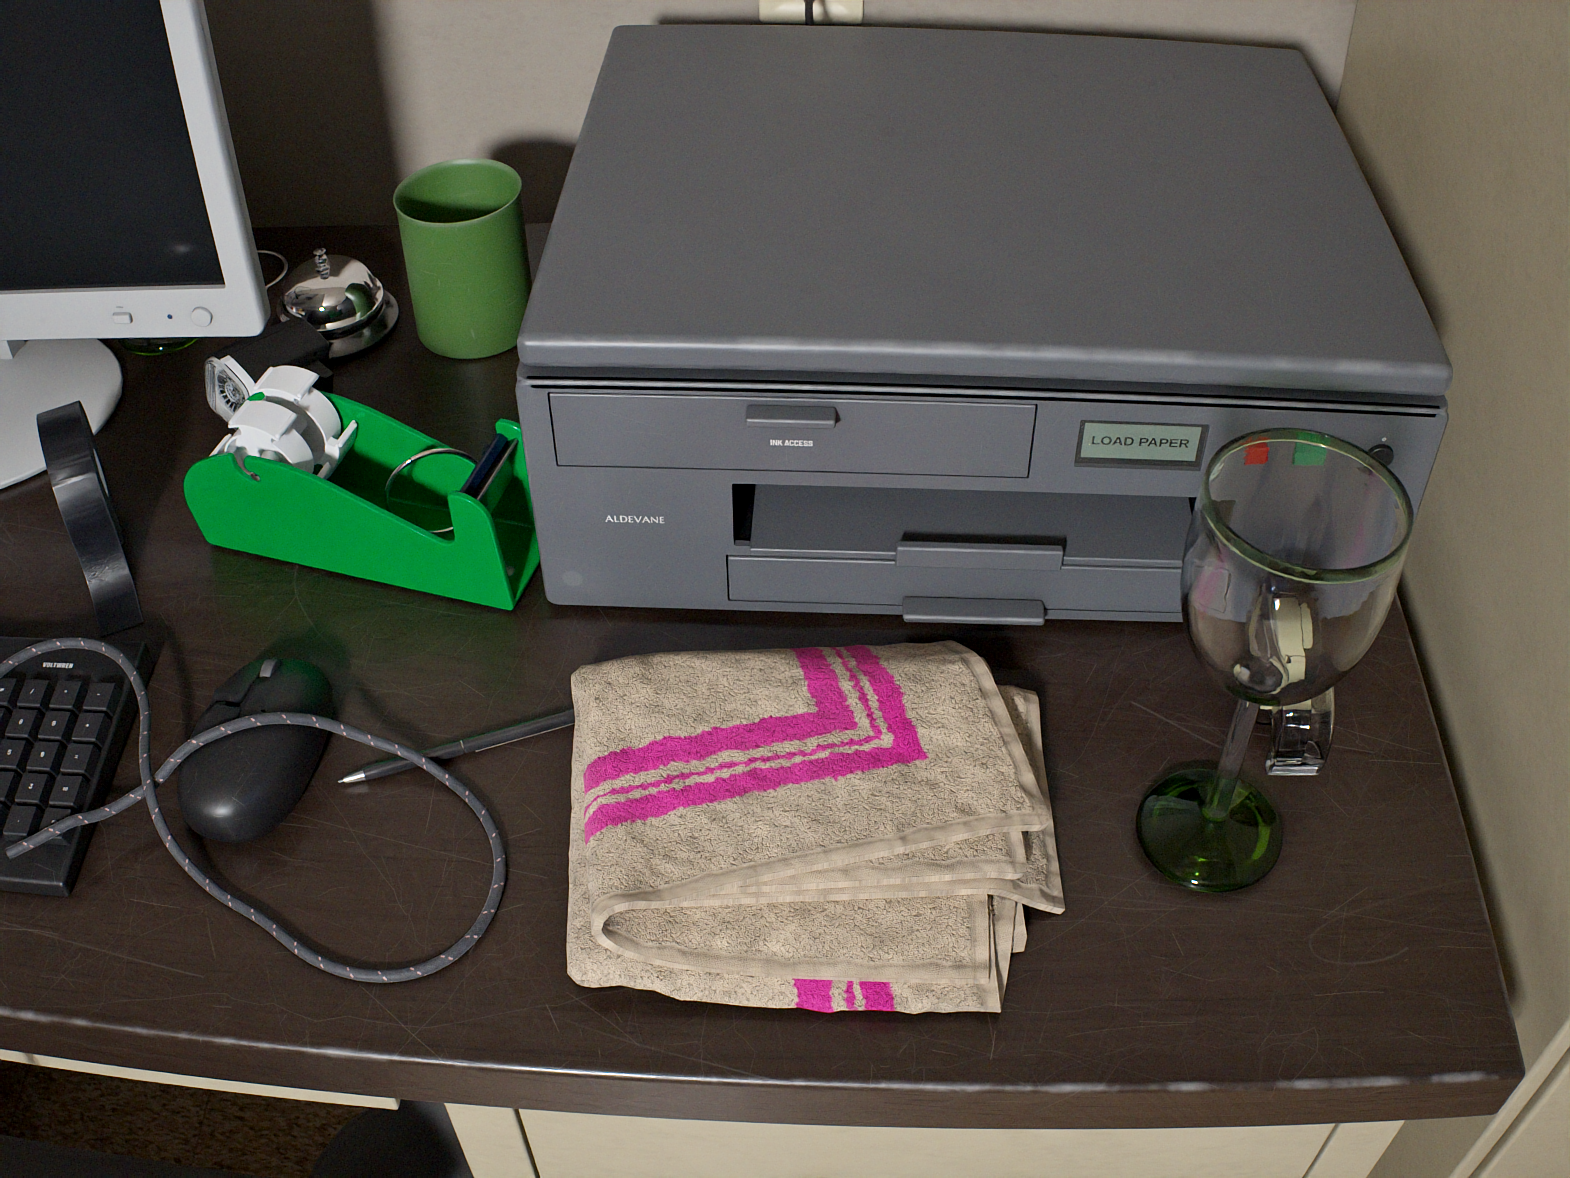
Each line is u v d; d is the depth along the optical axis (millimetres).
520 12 1042
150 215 802
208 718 713
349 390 948
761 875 654
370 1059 626
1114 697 766
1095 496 795
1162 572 770
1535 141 696
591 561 785
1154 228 761
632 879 648
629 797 682
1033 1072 620
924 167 802
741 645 793
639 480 747
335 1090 649
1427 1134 787
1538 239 698
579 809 701
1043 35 921
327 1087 648
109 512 805
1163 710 760
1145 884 686
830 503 792
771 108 850
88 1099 1582
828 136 826
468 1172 1413
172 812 715
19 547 849
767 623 804
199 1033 630
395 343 983
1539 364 701
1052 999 645
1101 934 668
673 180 793
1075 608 790
